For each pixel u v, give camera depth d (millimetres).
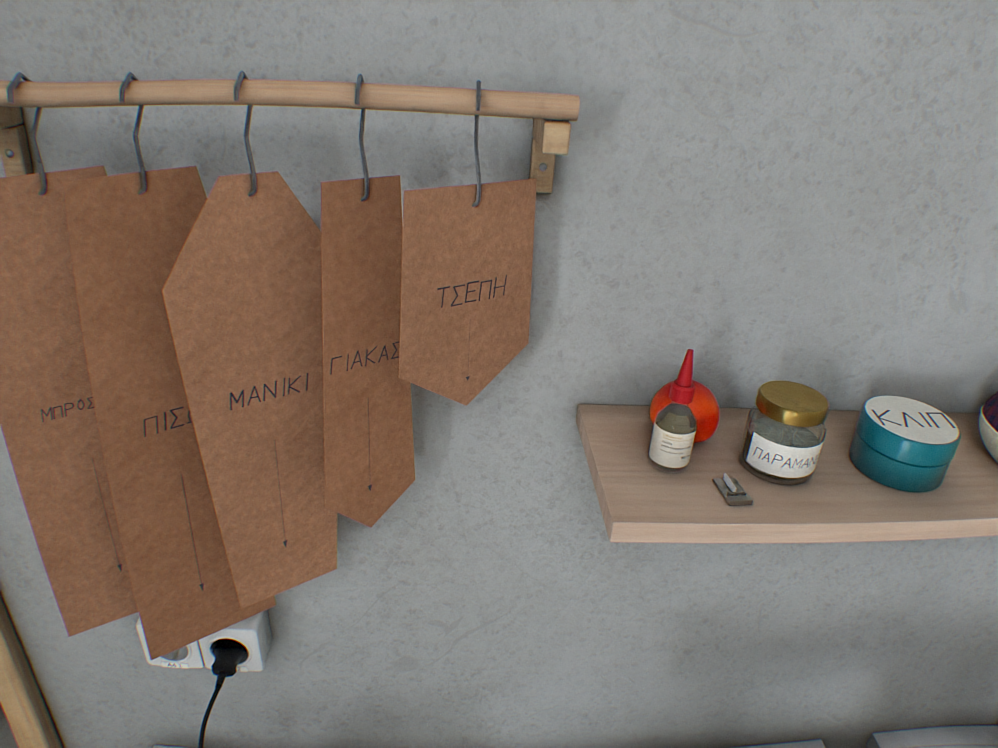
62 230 472
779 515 515
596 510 705
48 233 467
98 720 818
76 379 518
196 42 487
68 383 515
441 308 495
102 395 493
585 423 614
